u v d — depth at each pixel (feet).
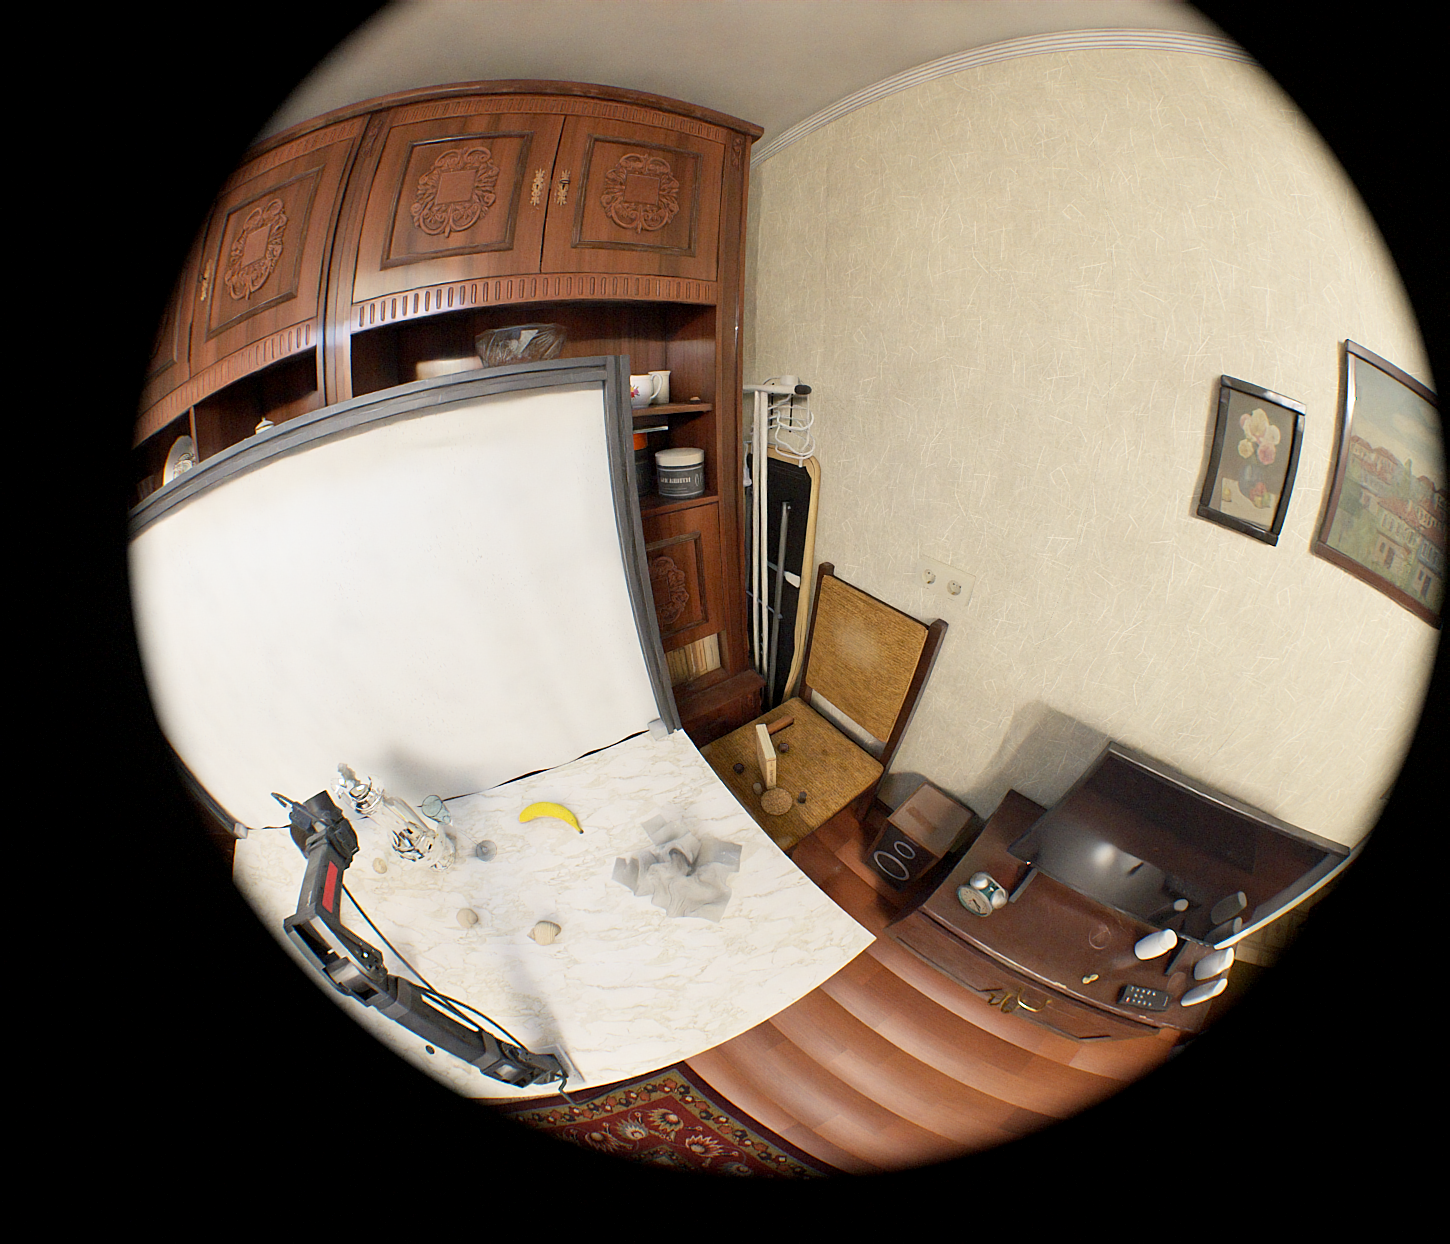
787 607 4.263
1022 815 2.055
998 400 2.083
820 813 2.719
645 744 2.559
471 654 1.626
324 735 0.807
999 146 1.337
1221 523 1.048
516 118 1.011
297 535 0.738
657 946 1.066
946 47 0.946
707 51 1.186
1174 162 0.543
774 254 3.290
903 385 2.626
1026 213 1.466
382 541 1.162
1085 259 1.324
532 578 1.822
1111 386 1.482
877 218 2.293
